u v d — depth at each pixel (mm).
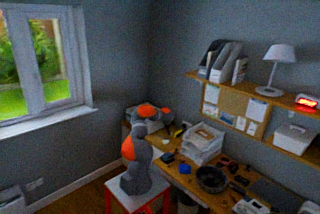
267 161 2058
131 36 2536
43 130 2242
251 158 2166
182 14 2277
